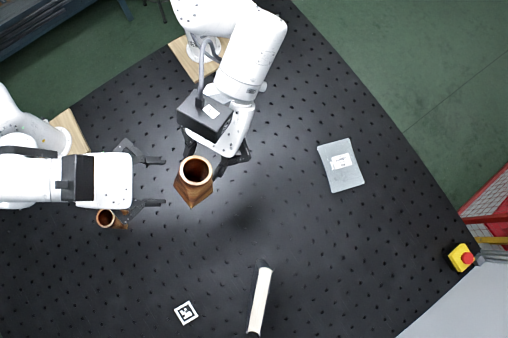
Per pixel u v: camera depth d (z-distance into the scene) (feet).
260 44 1.366
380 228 3.149
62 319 2.906
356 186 3.230
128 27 6.317
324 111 3.386
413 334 2.766
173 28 6.312
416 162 3.301
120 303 2.959
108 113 3.349
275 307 2.984
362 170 3.264
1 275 2.976
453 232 3.146
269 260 3.073
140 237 3.094
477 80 6.220
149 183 3.203
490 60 6.335
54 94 5.992
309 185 3.264
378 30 6.394
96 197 1.614
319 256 3.087
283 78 3.455
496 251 2.862
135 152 1.800
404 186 3.238
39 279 2.979
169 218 3.137
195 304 2.976
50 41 6.250
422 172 3.291
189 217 3.143
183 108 1.316
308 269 3.060
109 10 6.413
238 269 3.052
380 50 6.290
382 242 3.120
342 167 3.134
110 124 3.324
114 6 6.435
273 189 3.211
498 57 6.356
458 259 2.917
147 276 3.020
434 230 3.149
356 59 6.228
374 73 6.173
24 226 3.085
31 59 6.159
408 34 6.400
